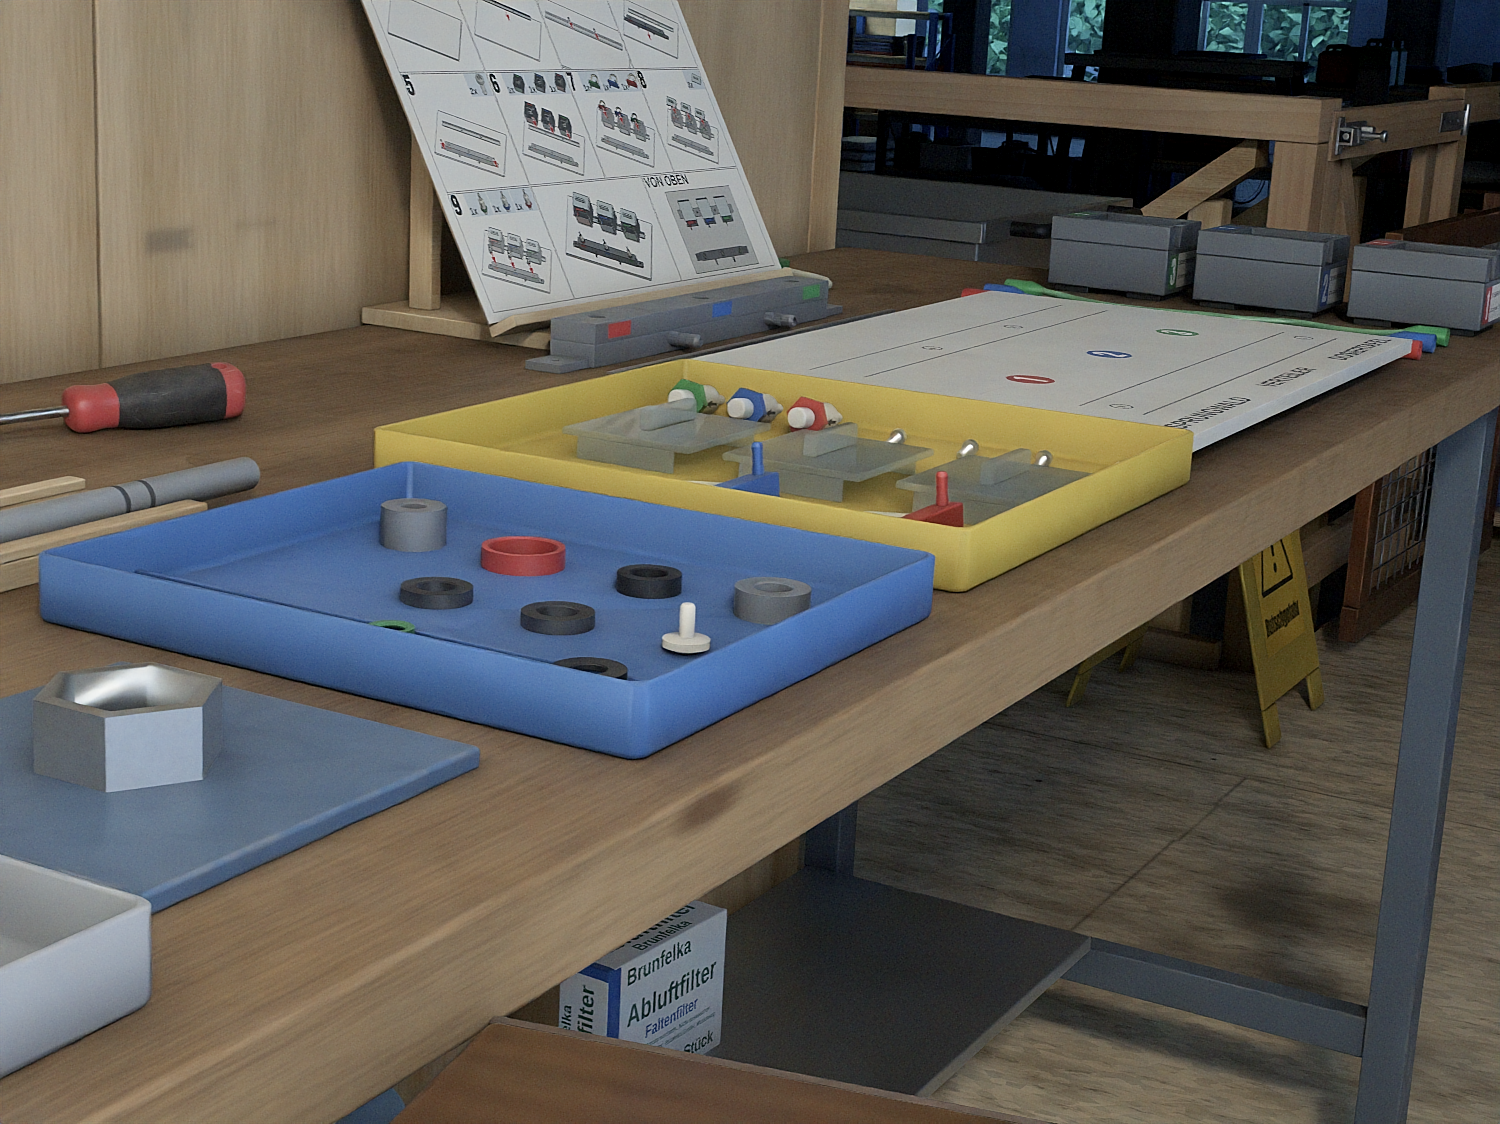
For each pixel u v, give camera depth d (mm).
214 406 1308
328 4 1634
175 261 1542
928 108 4082
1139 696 3823
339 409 1382
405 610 951
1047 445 1334
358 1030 623
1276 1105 2436
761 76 2186
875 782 896
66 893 603
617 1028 1877
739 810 799
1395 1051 2164
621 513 1063
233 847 681
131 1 1471
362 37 1672
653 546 1058
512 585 998
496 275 1615
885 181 4094
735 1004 2100
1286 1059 2543
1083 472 1214
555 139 1731
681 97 1904
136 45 1481
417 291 1707
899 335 1636
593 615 937
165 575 958
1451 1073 2532
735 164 1941
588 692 798
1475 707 3861
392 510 1043
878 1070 1988
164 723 724
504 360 1582
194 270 1559
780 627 871
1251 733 3661
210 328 1582
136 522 1023
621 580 992
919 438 1366
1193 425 1352
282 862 693
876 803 3261
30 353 1444
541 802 753
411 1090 1947
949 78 4053
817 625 898
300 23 1612
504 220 1644
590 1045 663
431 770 757
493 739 812
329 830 714
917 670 920
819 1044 2031
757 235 1933
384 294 1742
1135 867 3075
